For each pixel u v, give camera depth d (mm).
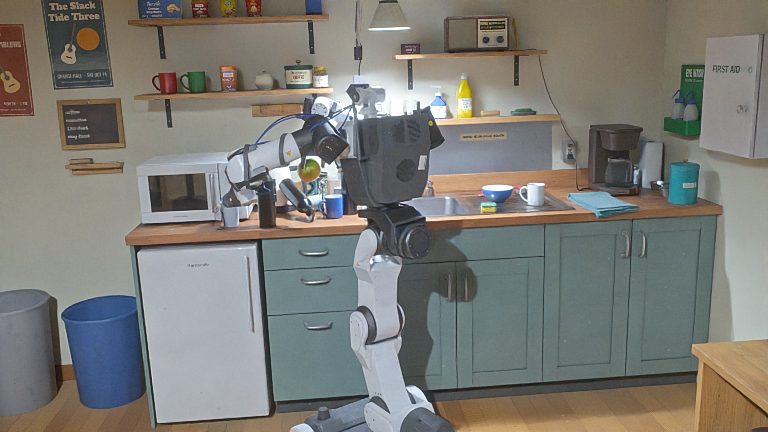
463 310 3098
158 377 3028
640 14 3477
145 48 3306
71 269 3506
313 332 3058
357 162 2340
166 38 3304
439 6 3383
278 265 2978
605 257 3111
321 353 3083
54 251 3479
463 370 3162
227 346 3025
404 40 3403
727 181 3030
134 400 3383
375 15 2867
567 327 3169
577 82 3524
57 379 3614
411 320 3095
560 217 3011
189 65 3340
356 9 3270
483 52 3233
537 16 3434
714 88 2825
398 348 2677
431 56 3215
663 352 3241
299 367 3089
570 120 3564
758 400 2287
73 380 3625
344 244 2983
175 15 3157
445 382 3167
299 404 3214
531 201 3190
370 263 2529
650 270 3144
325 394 3128
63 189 3416
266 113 3401
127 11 3263
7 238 3444
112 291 3550
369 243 2421
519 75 3491
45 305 3332
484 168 3576
